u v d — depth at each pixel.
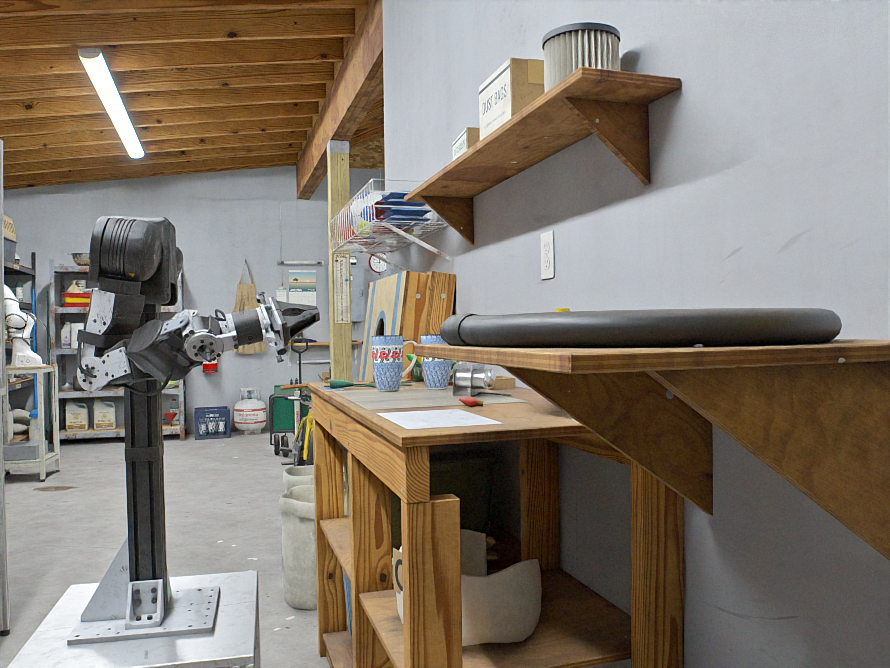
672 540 1.241
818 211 0.955
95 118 5.218
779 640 1.032
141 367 1.171
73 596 1.457
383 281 2.723
